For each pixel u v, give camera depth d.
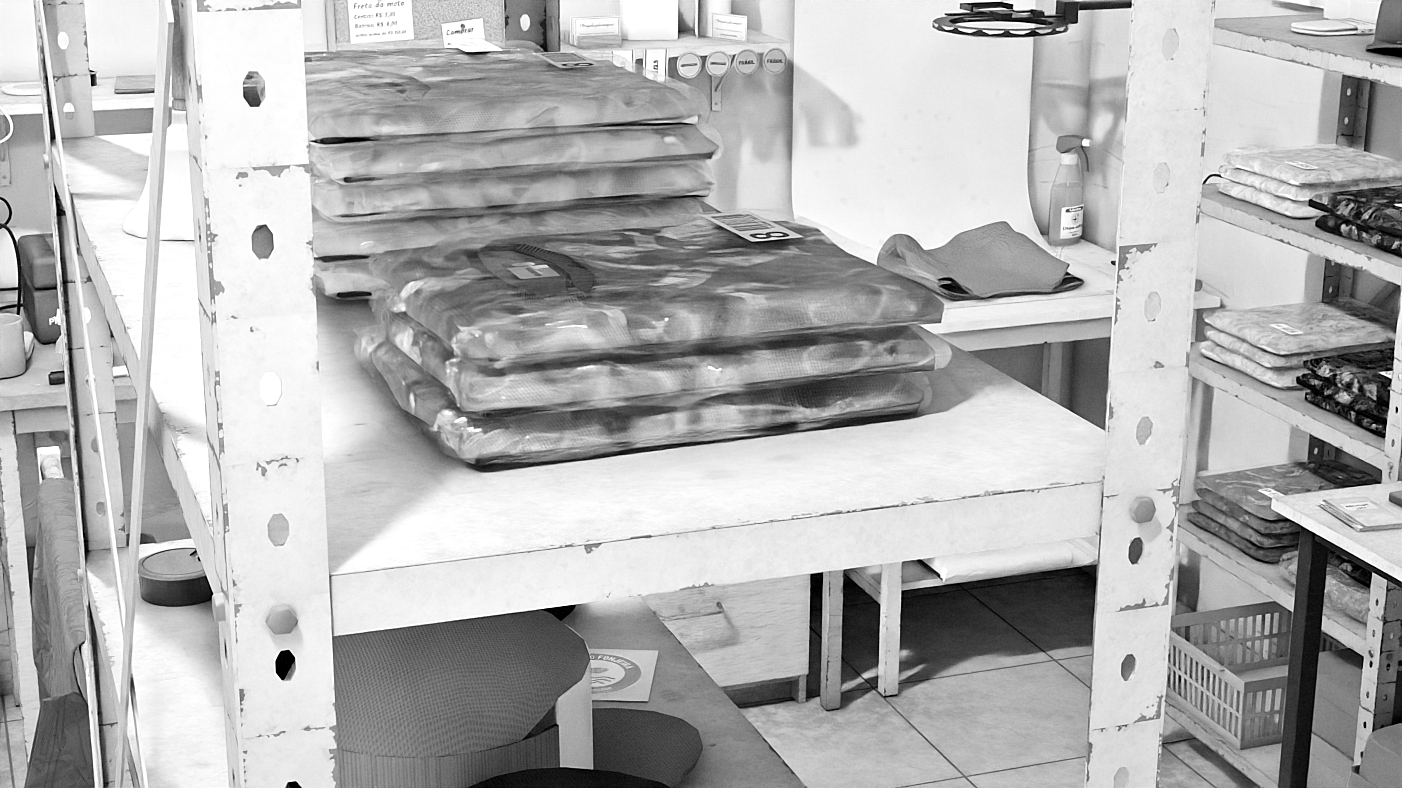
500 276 0.940
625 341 0.878
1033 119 4.630
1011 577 4.812
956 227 4.564
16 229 3.984
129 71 3.975
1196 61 0.828
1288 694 3.149
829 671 4.124
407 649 1.230
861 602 4.670
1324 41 3.369
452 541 0.799
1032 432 0.926
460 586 0.787
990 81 4.547
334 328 1.083
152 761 1.334
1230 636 4.326
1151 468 0.873
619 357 0.900
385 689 1.208
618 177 1.173
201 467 0.878
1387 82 3.133
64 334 1.593
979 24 4.503
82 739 1.825
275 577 0.760
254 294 0.730
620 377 0.887
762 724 4.093
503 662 1.229
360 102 1.117
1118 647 0.891
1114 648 0.891
